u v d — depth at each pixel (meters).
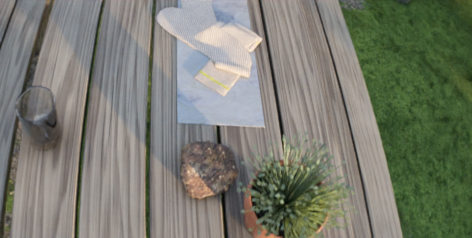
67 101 0.815
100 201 0.728
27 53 1.188
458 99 2.267
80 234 0.685
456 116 2.181
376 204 1.214
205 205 0.776
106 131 0.804
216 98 0.907
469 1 3.027
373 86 2.108
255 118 0.905
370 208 1.202
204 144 0.773
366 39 2.297
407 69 2.263
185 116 0.865
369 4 2.499
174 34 0.970
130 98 0.856
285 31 1.072
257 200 0.632
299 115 0.939
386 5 2.553
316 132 0.926
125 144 0.800
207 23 0.989
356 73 1.485
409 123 2.029
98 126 0.805
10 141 1.030
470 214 1.838
